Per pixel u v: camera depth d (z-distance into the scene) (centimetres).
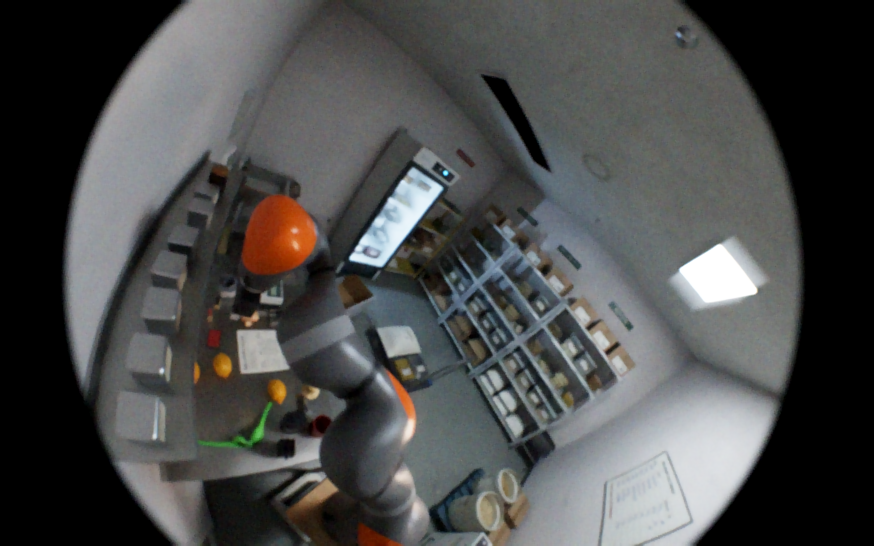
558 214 302.2
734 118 17.2
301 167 211.2
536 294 310.4
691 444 67.9
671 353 172.9
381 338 223.6
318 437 68.5
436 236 415.6
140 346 15.3
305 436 67.2
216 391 53.5
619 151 83.9
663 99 37.0
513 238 297.8
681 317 137.7
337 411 156.1
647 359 193.2
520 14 49.7
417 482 146.6
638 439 127.0
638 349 203.8
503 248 357.4
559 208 301.1
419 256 436.6
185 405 19.4
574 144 119.3
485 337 303.3
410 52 156.5
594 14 29.6
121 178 12.5
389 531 30.2
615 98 56.8
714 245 55.0
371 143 232.1
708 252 60.9
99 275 11.0
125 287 18.5
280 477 90.6
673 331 176.2
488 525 110.5
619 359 186.6
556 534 85.9
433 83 203.4
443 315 355.2
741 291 45.4
